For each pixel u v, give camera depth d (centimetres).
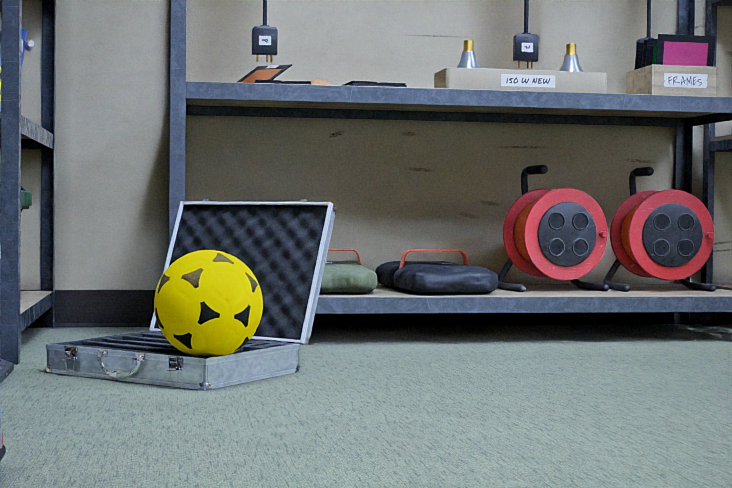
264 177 324.6
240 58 322.6
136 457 152.5
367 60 328.5
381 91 278.0
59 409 188.0
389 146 330.2
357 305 278.4
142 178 319.1
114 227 318.2
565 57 299.7
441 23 331.7
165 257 320.7
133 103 318.1
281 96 274.1
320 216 245.2
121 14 317.0
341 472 145.2
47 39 313.2
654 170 343.5
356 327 325.3
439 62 331.9
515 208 311.5
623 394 210.1
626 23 340.8
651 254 305.0
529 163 337.1
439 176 332.8
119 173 318.0
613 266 321.5
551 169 338.2
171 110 269.7
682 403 200.7
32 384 214.1
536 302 285.8
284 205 250.1
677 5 343.3
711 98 291.9
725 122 346.8
